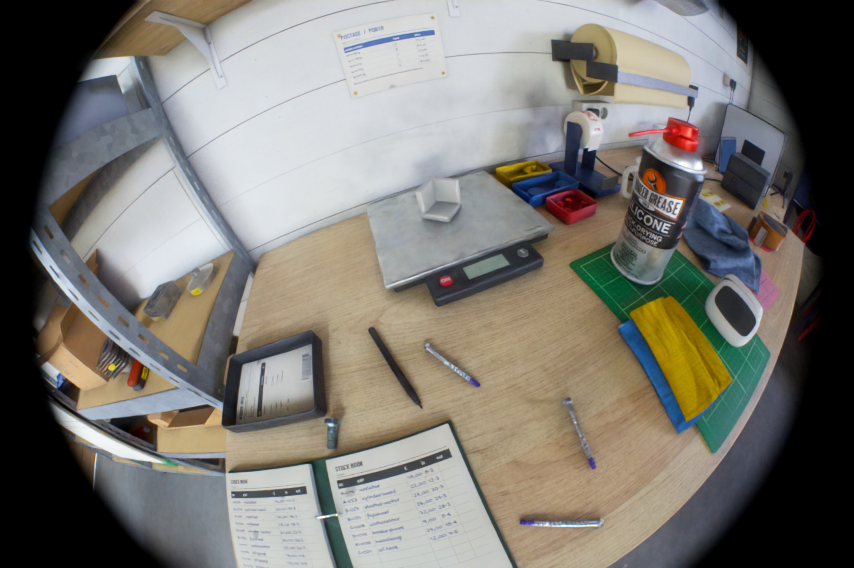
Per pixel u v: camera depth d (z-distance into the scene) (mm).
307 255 526
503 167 591
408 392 275
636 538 102
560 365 268
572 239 411
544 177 536
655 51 304
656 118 628
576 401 233
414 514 176
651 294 294
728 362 179
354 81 402
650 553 326
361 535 162
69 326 187
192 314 383
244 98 345
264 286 481
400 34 358
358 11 305
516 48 421
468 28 375
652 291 297
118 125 160
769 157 399
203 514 647
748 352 168
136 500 526
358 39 345
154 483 696
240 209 491
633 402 209
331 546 155
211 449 518
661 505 115
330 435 244
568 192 475
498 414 246
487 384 273
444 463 210
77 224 248
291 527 164
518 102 519
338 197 562
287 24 280
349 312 389
